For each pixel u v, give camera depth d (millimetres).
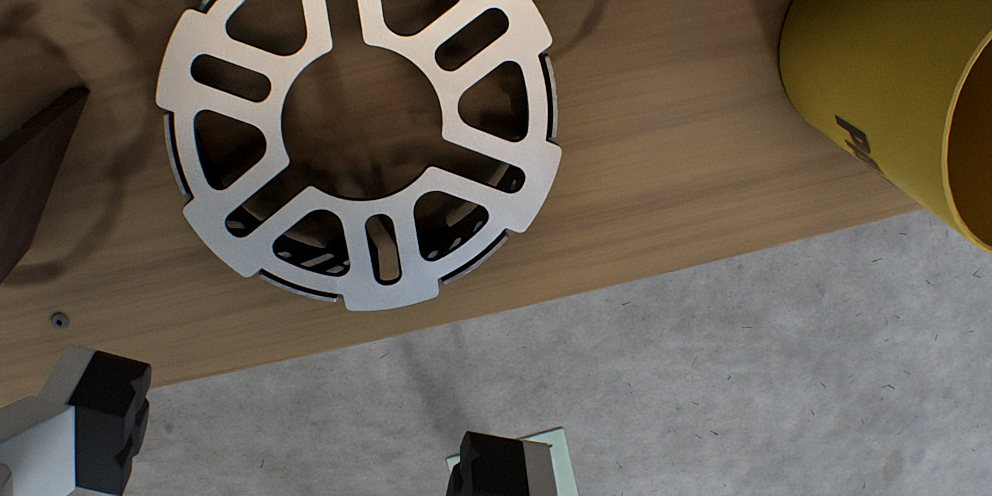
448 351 1351
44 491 124
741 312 1407
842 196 357
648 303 1372
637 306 1371
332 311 342
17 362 329
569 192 337
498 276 347
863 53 264
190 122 261
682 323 1397
